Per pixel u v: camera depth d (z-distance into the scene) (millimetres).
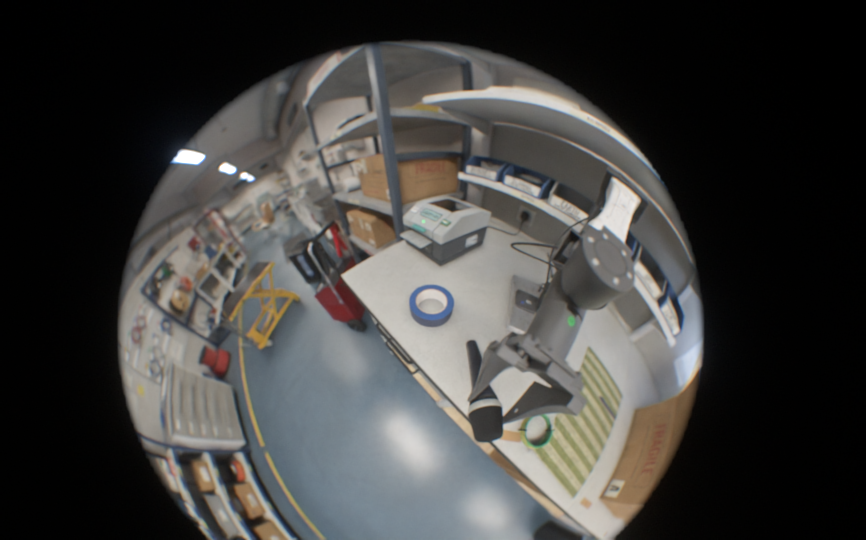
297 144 1464
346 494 788
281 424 1057
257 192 4213
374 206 647
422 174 504
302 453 942
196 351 1048
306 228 2868
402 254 573
